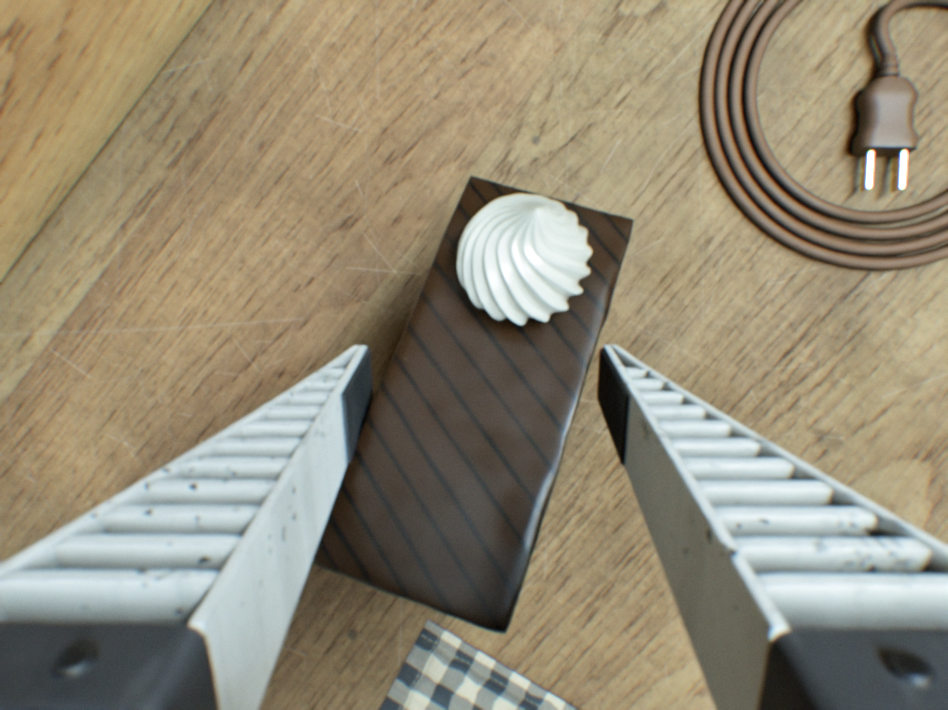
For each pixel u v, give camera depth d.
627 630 0.294
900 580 0.087
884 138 0.275
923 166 0.288
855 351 0.289
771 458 0.121
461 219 0.194
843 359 0.289
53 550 0.097
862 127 0.281
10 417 0.313
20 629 0.079
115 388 0.310
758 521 0.103
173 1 0.287
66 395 0.311
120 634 0.078
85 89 0.279
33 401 0.312
